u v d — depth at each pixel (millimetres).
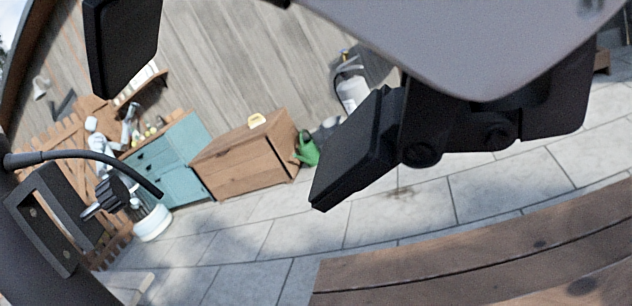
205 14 2383
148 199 2731
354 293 678
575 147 1171
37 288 107
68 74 3150
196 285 1737
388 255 737
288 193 2286
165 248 2447
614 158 953
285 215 2021
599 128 1152
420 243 718
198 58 2634
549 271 455
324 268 804
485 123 65
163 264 2191
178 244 2397
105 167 2435
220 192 2670
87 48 62
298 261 1538
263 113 2802
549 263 469
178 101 2953
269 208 2216
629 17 1383
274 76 2575
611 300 150
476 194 1324
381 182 1825
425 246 701
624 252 363
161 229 2716
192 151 2751
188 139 2743
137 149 2672
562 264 447
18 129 4399
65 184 130
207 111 2936
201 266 1918
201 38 2517
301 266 1492
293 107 2698
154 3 76
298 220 1892
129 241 2868
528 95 63
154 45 93
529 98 62
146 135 2986
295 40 2361
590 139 1141
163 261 2239
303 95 2606
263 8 2265
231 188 2605
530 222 581
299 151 2457
